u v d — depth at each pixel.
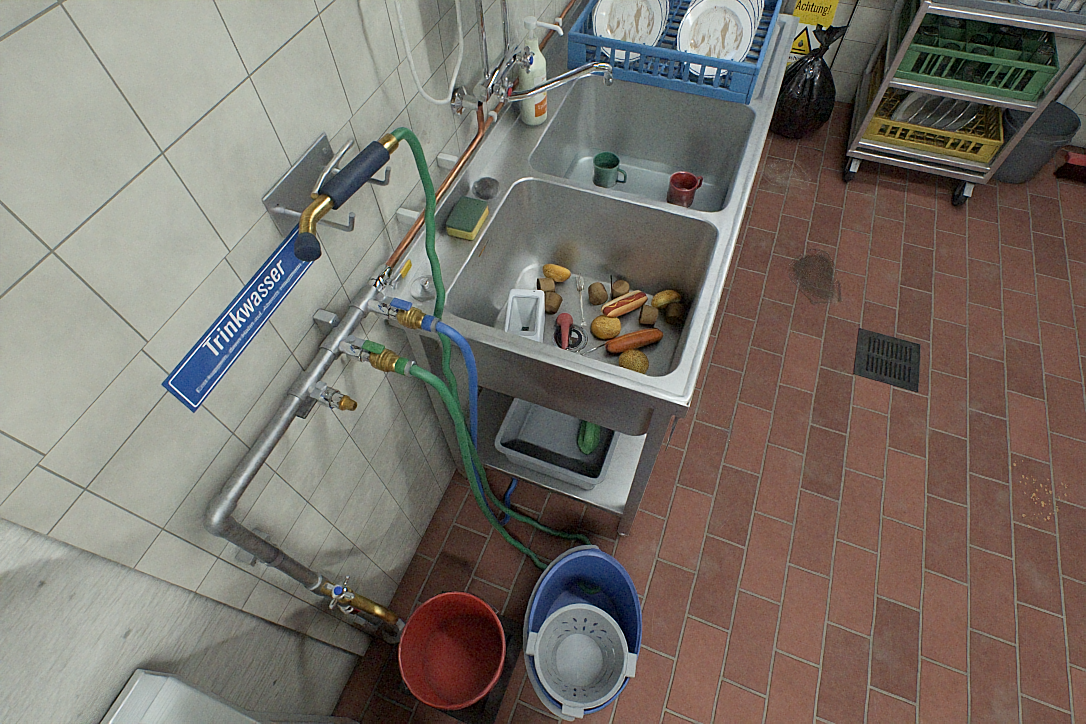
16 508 0.577
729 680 1.575
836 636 1.627
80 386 0.603
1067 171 2.561
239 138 0.699
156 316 0.664
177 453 0.755
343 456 1.175
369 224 1.015
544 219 1.445
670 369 1.379
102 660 0.748
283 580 1.099
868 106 2.557
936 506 1.819
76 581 0.676
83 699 0.738
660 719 1.530
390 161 1.018
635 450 1.731
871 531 1.782
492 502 1.859
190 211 0.665
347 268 0.992
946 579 1.702
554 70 1.590
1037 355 2.110
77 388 0.600
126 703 0.780
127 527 0.714
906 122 2.434
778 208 2.548
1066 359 2.098
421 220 1.079
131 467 0.693
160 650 0.846
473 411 1.197
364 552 1.418
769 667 1.589
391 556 1.599
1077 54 1.964
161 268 0.651
